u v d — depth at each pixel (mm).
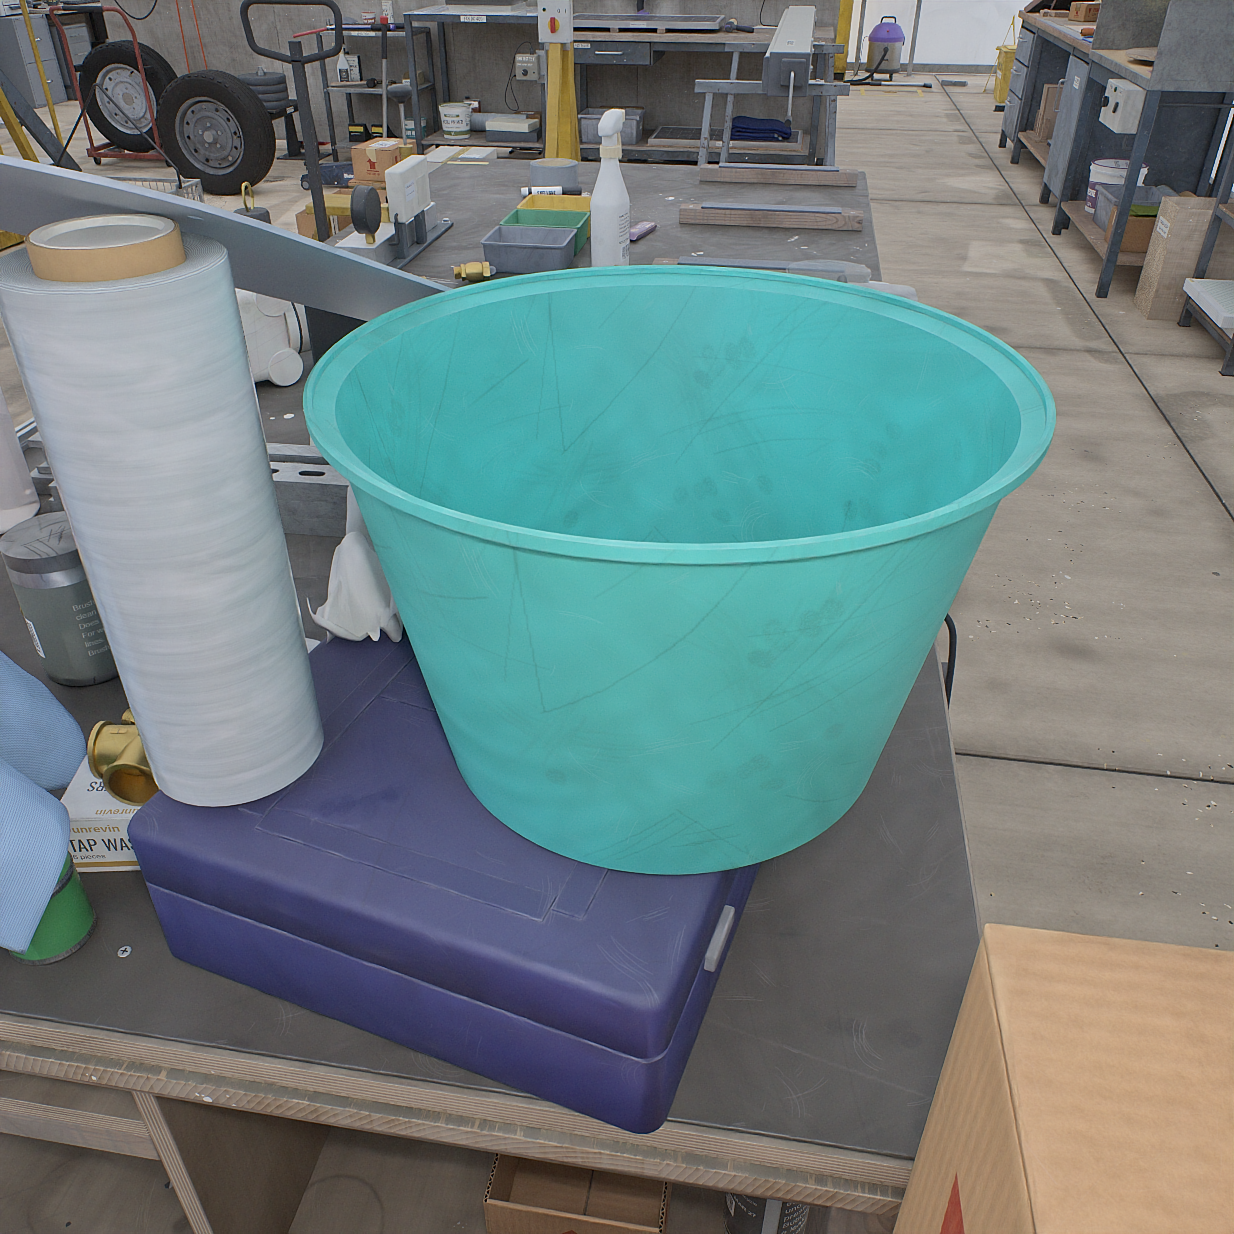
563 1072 550
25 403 3752
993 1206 282
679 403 716
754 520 732
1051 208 6264
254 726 565
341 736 655
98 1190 998
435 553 445
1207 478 3283
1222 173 5449
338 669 714
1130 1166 256
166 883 602
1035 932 314
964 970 648
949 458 594
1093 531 2985
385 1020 591
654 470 735
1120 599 2688
